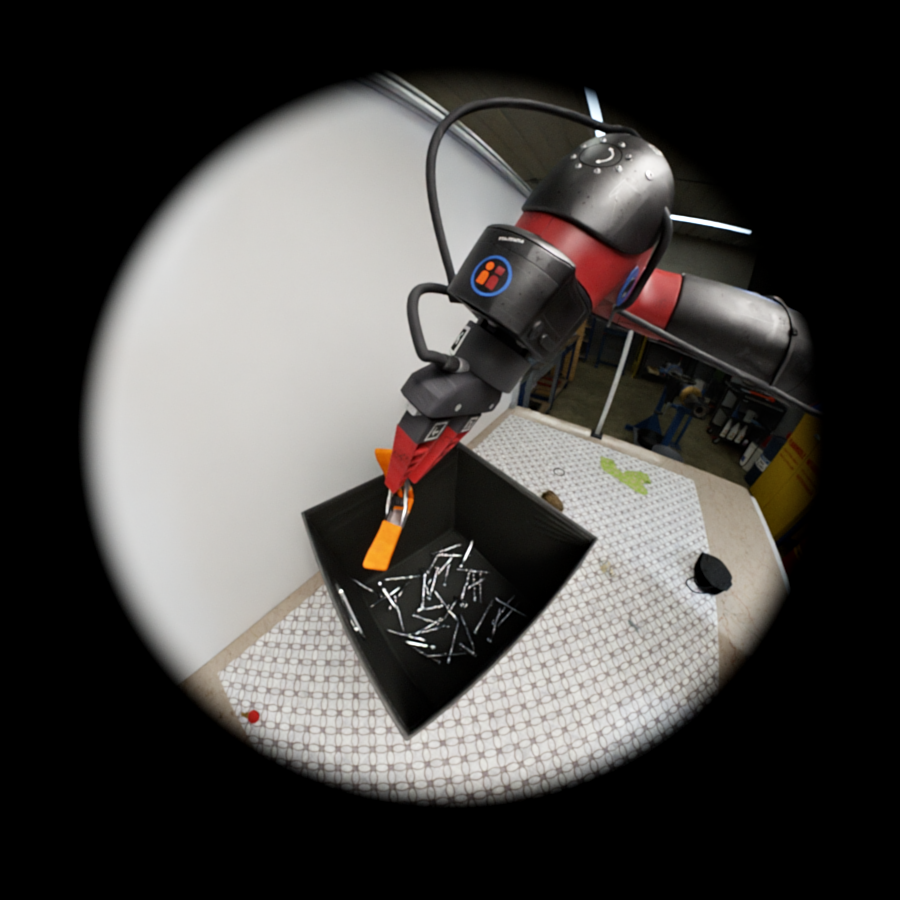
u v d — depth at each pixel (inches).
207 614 11.56
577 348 143.81
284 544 16.64
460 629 16.82
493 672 14.05
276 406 13.37
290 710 10.46
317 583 19.63
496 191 21.98
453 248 20.75
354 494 14.48
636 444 89.35
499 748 9.57
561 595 19.00
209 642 11.70
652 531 23.78
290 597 18.04
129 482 7.06
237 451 11.99
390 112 9.66
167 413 8.20
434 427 6.69
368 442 21.38
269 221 8.76
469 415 8.49
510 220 26.61
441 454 9.92
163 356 7.35
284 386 13.40
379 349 18.72
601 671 13.08
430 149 4.00
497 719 11.21
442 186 16.27
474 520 21.19
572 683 12.73
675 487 29.59
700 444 93.39
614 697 11.26
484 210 21.85
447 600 18.96
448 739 10.18
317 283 12.56
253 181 7.10
